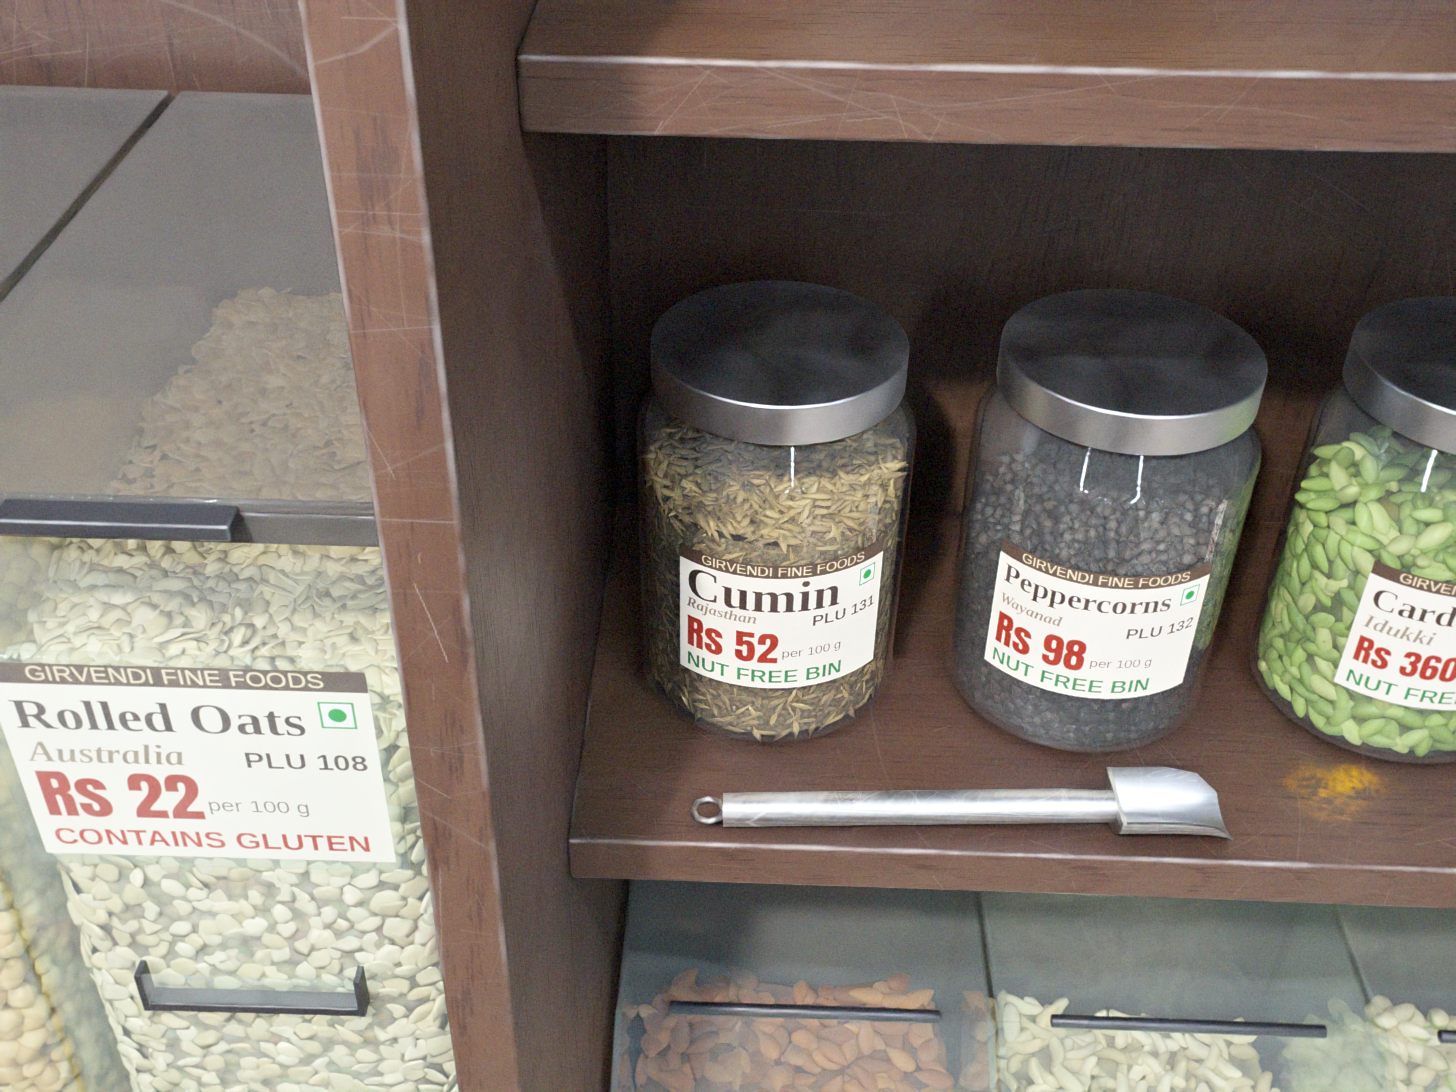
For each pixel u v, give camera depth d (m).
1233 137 0.417
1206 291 0.691
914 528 0.754
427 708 0.387
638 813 0.601
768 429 0.544
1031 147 0.653
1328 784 0.619
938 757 0.628
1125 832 0.583
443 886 0.426
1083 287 0.691
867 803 0.588
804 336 0.578
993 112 0.415
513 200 0.415
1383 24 0.437
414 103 0.295
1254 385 0.554
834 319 0.589
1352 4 0.451
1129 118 0.415
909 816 0.588
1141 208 0.668
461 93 0.339
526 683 0.467
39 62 0.645
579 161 0.566
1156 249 0.679
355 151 0.300
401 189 0.304
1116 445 0.545
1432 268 0.681
